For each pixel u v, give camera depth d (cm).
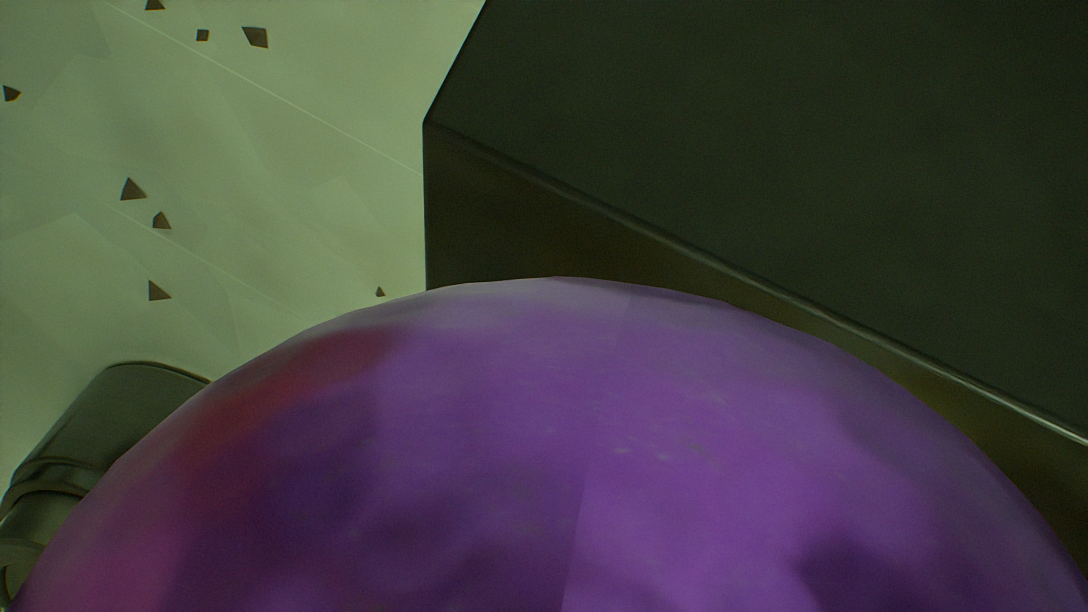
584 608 8.9
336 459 9.4
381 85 31.6
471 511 9.2
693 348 9.9
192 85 33.6
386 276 34.2
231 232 35.3
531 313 10.0
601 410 9.5
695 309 10.3
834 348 10.6
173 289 37.0
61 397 40.7
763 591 9.1
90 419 38.1
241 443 9.7
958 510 9.7
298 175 33.7
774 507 9.3
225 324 36.9
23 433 42.1
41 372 40.5
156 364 38.6
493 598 9.0
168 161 35.0
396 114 31.9
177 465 9.9
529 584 9.0
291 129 33.1
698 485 9.3
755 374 9.8
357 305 35.0
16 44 35.0
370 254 34.1
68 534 10.2
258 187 34.3
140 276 37.2
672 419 9.5
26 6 34.3
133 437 37.6
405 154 32.3
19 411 41.7
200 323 37.2
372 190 33.1
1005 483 10.2
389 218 33.3
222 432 9.9
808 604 9.1
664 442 9.4
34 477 37.9
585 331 9.9
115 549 9.7
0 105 36.2
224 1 32.1
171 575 9.4
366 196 33.3
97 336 38.9
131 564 9.6
